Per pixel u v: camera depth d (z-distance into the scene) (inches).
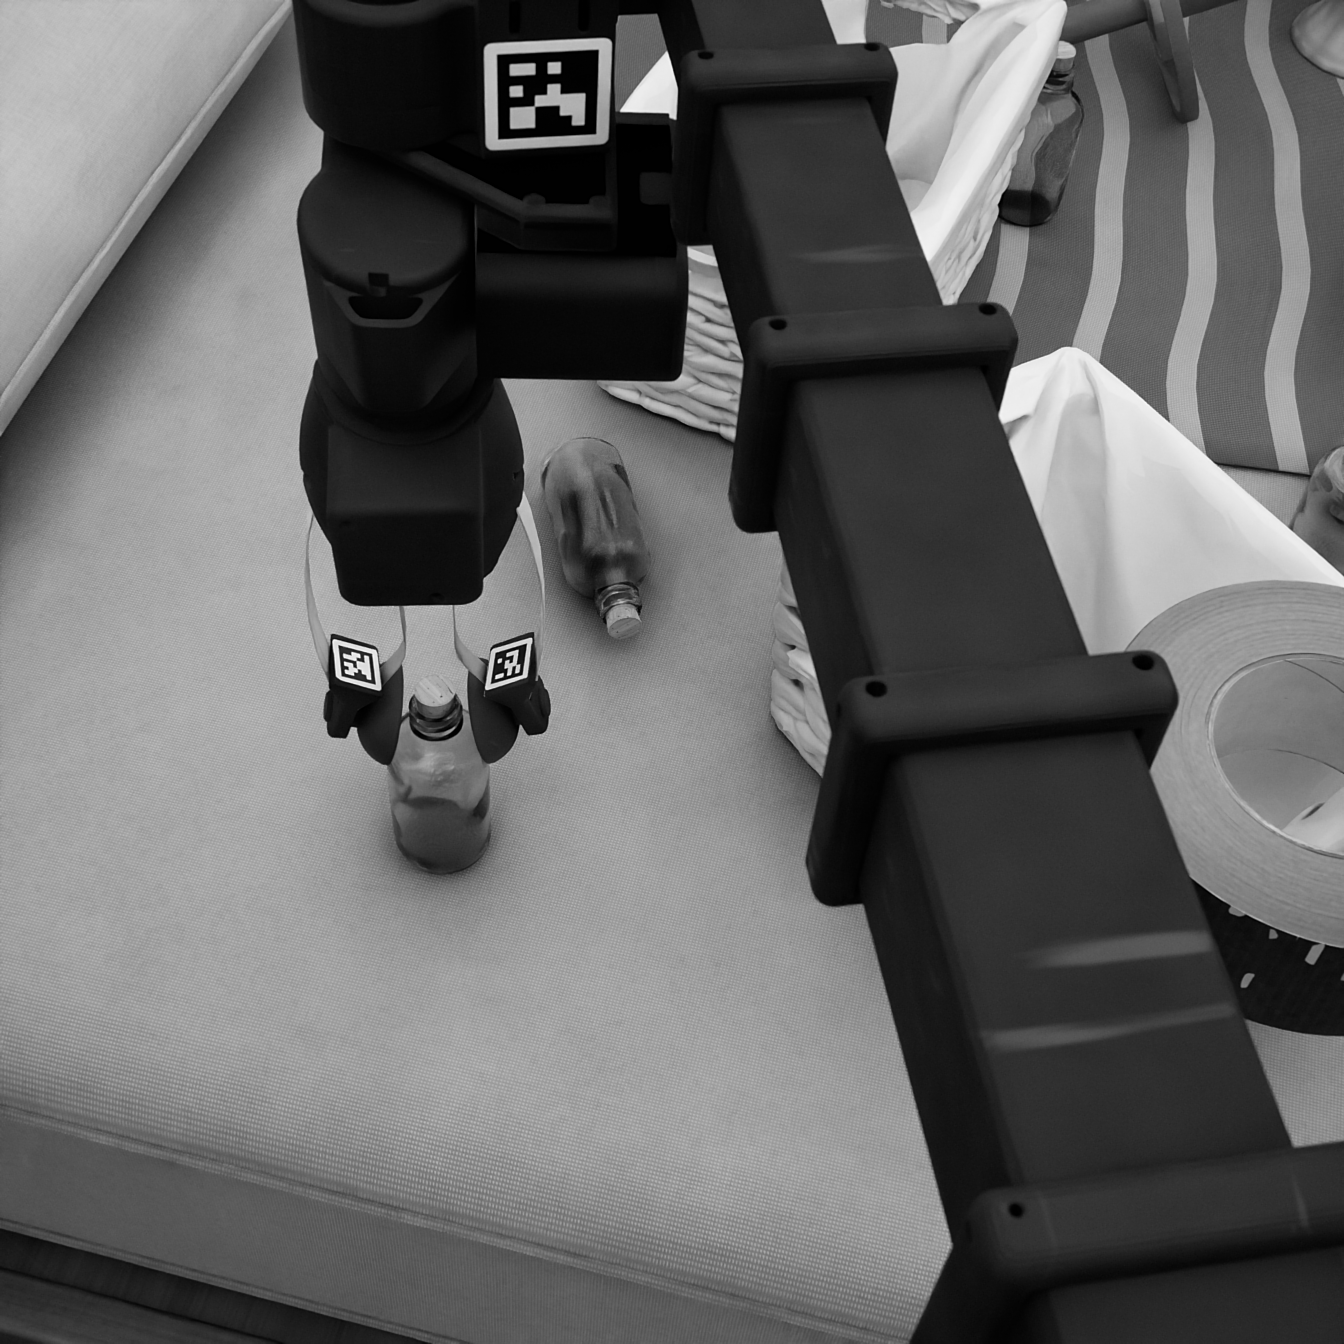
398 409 19.71
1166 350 39.65
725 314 34.83
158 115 37.55
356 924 30.35
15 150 34.70
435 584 21.78
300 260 39.84
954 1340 10.62
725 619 34.62
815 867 13.32
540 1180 28.48
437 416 20.82
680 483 36.62
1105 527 30.99
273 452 36.45
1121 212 42.35
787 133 16.19
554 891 30.93
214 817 31.41
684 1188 28.28
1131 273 41.09
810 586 14.20
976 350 14.32
